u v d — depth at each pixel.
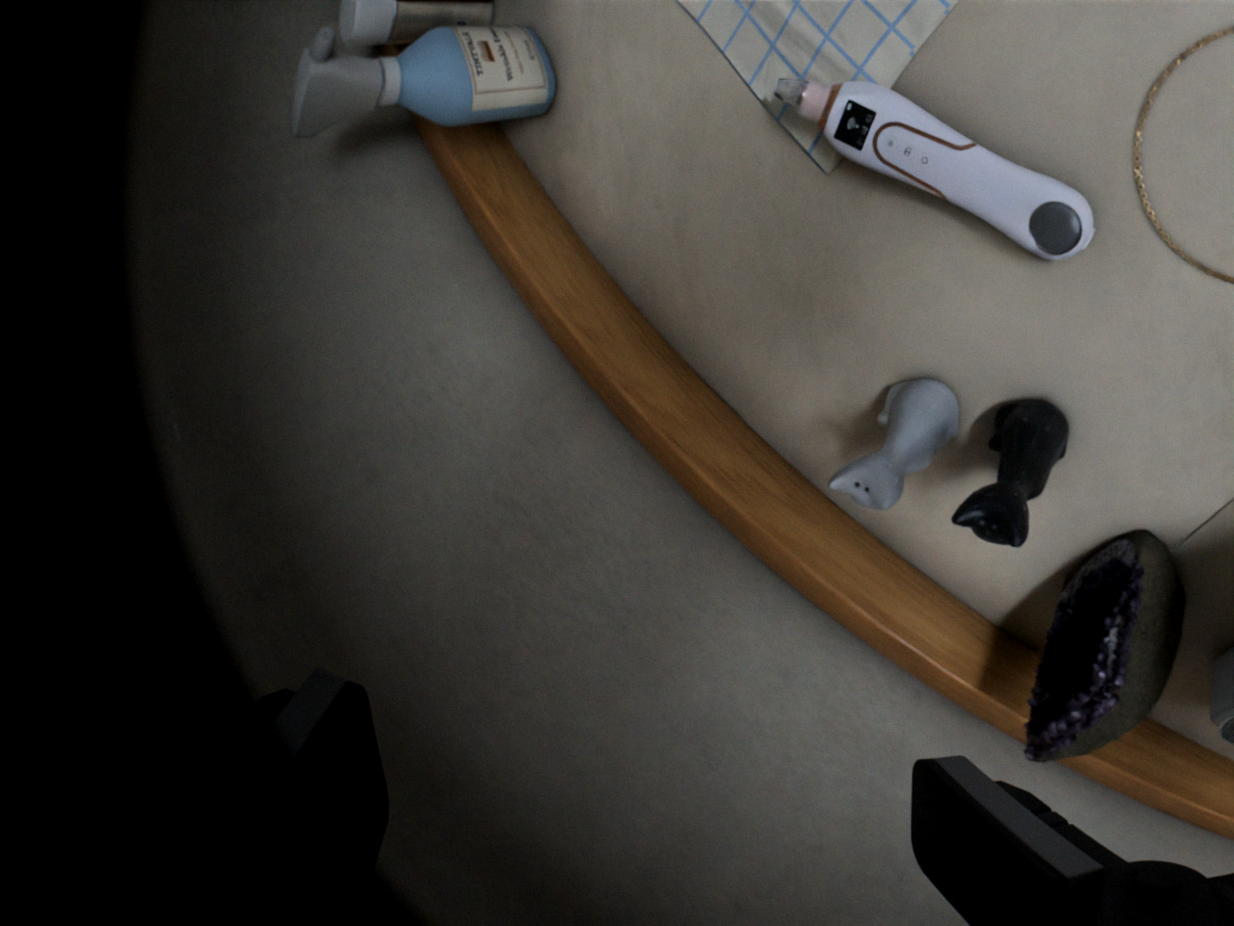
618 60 0.404
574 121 0.416
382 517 0.181
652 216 0.422
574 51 0.406
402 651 0.143
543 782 0.158
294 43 0.254
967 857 0.060
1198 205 0.393
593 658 0.239
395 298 0.270
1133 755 0.422
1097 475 0.428
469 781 0.124
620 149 0.416
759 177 0.410
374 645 0.130
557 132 0.419
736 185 0.412
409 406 0.239
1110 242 0.400
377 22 0.282
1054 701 0.353
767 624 0.350
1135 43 0.380
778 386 0.436
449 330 0.299
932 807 0.069
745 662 0.315
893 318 0.419
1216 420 0.415
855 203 0.408
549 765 0.168
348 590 0.135
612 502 0.329
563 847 0.136
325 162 0.255
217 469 0.089
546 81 0.399
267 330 0.161
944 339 0.419
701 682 0.281
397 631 0.148
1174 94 0.383
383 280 0.267
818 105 0.359
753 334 0.431
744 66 0.397
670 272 0.429
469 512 0.236
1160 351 0.410
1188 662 0.455
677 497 0.374
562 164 0.423
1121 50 0.381
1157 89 0.381
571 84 0.411
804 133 0.401
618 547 0.308
